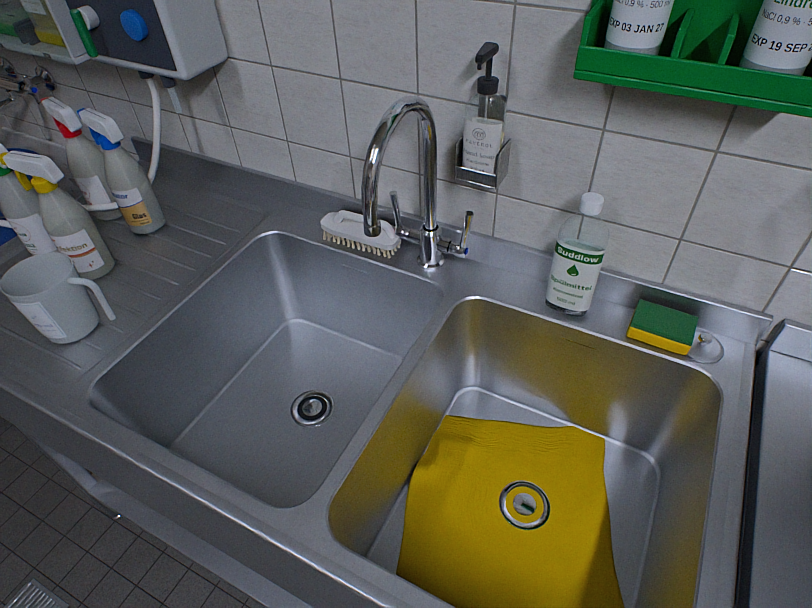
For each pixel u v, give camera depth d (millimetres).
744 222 761
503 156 831
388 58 856
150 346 941
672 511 829
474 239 998
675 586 688
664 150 748
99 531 1591
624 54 614
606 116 756
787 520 667
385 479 877
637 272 898
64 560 1535
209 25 938
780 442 742
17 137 1574
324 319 1243
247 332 1169
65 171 1572
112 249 1105
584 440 1033
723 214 768
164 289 1014
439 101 863
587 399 998
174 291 1009
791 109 573
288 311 1265
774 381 814
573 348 936
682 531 744
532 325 948
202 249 1096
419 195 1013
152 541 1565
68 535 1586
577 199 861
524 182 887
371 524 876
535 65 755
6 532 1598
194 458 1034
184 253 1089
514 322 964
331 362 1190
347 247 1075
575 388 995
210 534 867
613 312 926
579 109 766
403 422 879
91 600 1458
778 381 813
